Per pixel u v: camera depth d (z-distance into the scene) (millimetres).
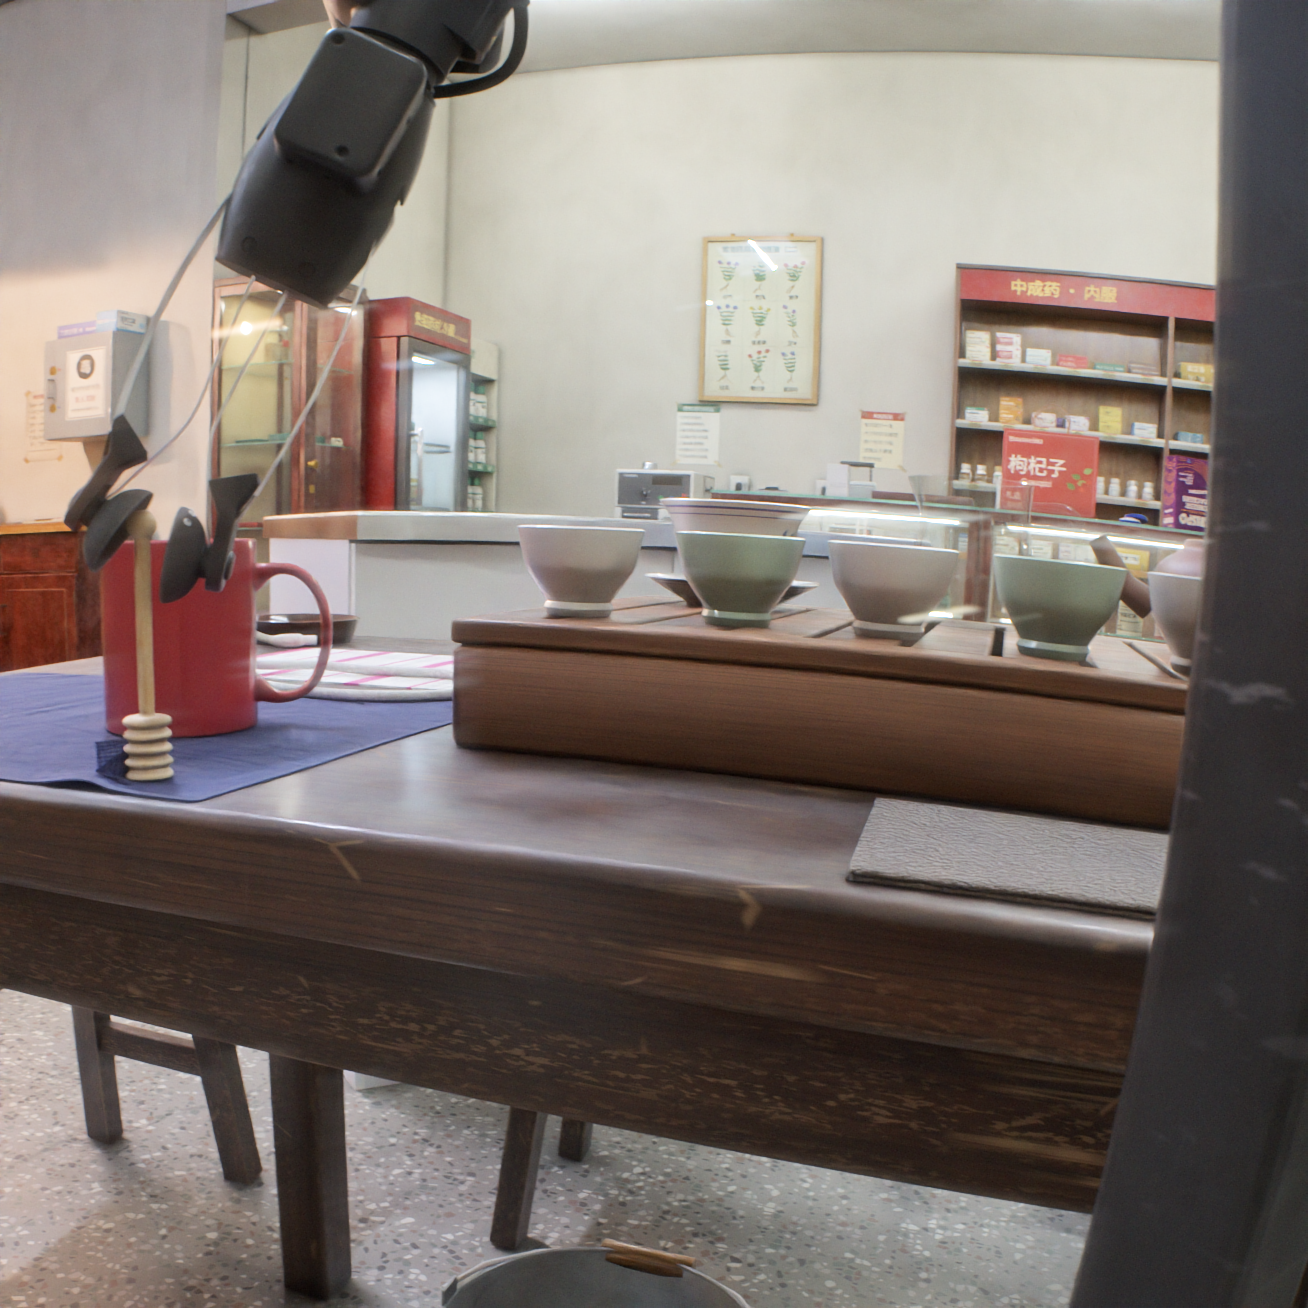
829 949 366
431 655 980
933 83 4585
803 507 703
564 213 5399
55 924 566
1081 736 469
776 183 4996
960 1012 355
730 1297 949
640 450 5611
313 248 419
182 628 566
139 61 3930
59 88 4087
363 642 1101
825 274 5047
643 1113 471
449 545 1626
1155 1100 207
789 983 373
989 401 4933
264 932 517
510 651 556
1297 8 145
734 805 476
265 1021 531
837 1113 441
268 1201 1508
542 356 5653
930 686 490
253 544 589
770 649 511
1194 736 192
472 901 408
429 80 408
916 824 440
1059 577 490
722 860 395
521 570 1681
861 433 5203
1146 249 4470
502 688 561
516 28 414
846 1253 1426
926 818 450
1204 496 3007
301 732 607
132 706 577
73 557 4118
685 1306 991
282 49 4111
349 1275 1349
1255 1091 187
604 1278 1018
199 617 568
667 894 381
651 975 390
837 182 4893
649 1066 465
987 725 483
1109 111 4335
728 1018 447
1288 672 173
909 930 354
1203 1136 198
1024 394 4864
